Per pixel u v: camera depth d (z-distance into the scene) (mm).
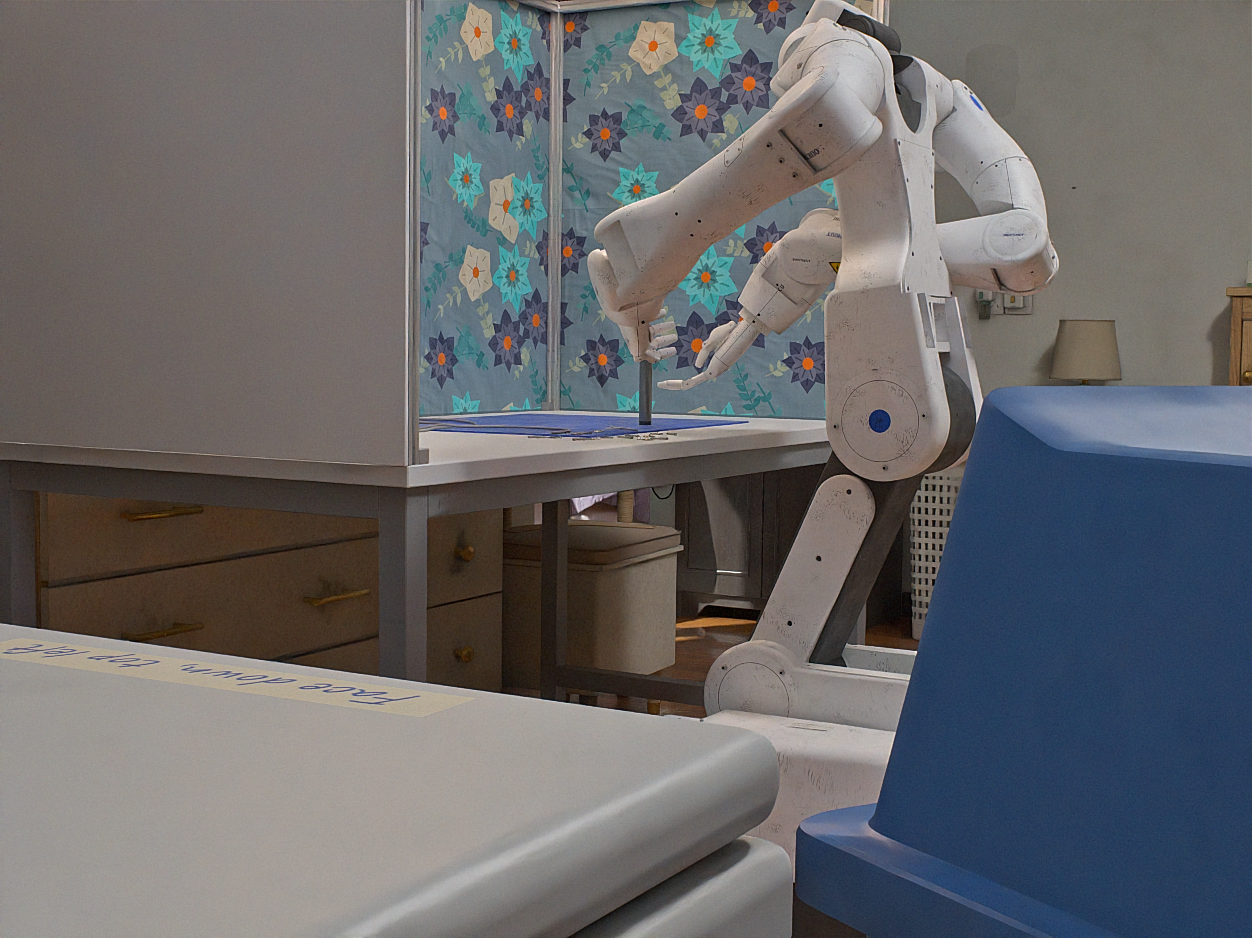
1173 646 460
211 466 1932
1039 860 492
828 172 1720
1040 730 499
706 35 3105
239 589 2737
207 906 211
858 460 2117
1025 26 5029
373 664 3068
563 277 3294
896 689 2107
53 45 2020
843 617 2229
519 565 3571
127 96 1961
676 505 5225
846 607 2218
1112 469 489
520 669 3583
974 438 547
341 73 1795
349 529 2987
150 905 211
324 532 2925
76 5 1996
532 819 251
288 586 2846
